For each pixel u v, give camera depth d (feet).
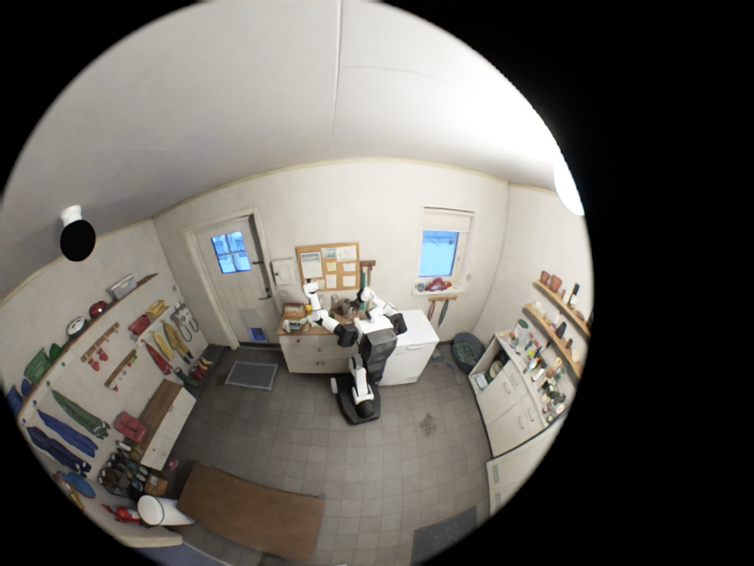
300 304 6.962
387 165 3.884
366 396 4.988
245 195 5.207
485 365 4.069
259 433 5.330
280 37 0.267
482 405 3.125
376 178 4.187
